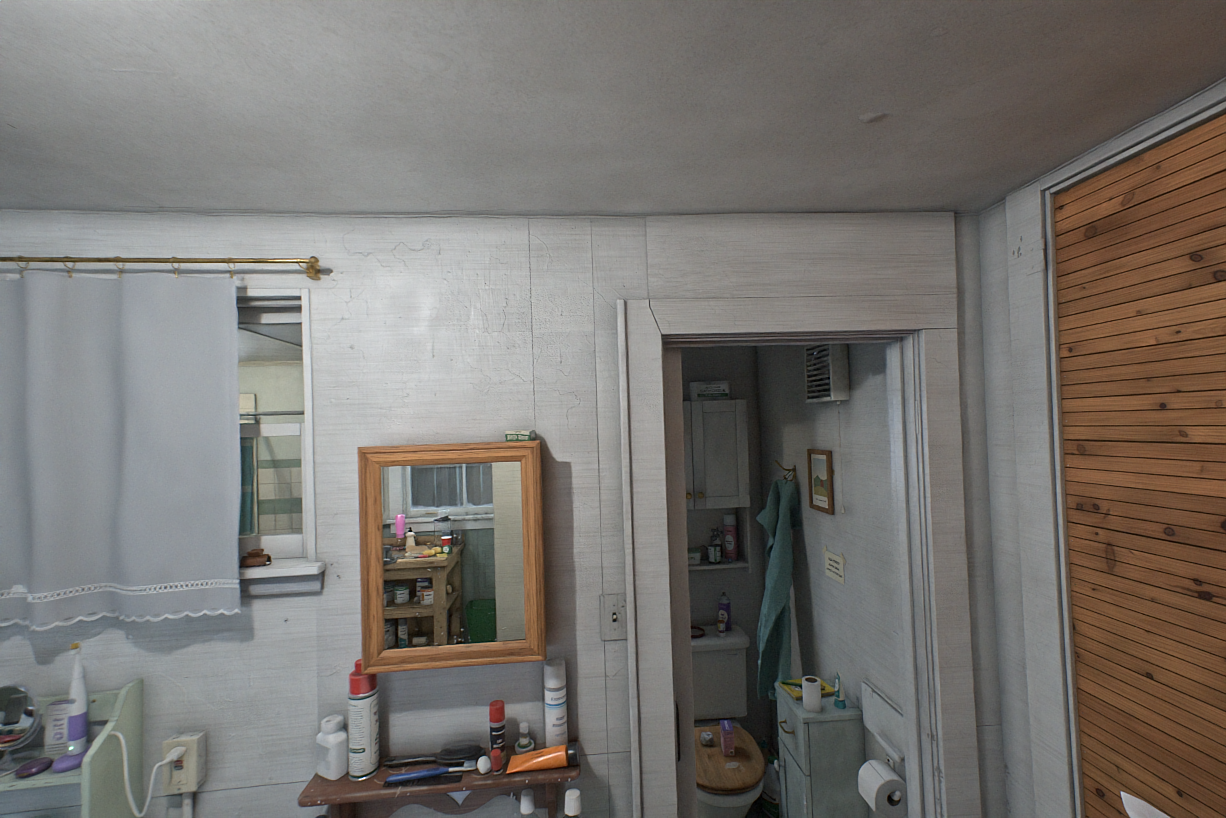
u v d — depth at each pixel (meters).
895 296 1.424
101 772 1.170
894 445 1.562
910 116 0.980
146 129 0.953
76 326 1.218
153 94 0.859
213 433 1.224
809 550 2.365
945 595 1.422
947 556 1.424
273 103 0.885
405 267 1.342
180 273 1.299
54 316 1.188
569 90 0.868
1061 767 1.258
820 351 2.123
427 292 1.345
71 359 1.209
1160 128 1.014
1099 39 0.805
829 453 2.128
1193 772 1.015
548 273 1.370
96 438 1.231
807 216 1.407
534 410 1.366
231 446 1.221
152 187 1.169
